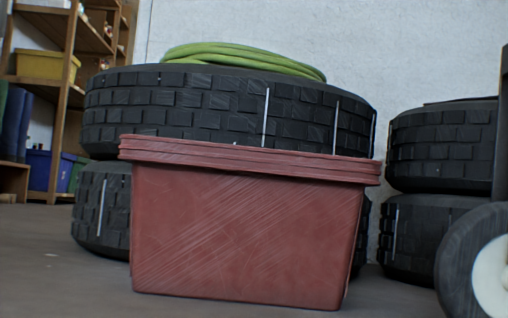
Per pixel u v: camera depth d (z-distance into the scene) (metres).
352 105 1.287
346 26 1.882
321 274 0.885
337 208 0.883
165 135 1.191
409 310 0.979
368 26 1.883
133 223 0.880
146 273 0.876
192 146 0.859
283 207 0.880
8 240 1.436
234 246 0.879
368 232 1.387
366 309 0.944
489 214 0.709
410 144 1.402
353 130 1.293
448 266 0.706
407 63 1.877
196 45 1.314
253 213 0.879
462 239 0.706
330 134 1.245
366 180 0.866
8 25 3.951
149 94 1.211
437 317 0.936
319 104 1.235
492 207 0.714
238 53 1.267
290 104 1.207
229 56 1.268
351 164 0.867
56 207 3.599
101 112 1.284
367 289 1.195
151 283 0.876
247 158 0.859
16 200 3.651
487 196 1.289
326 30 1.881
